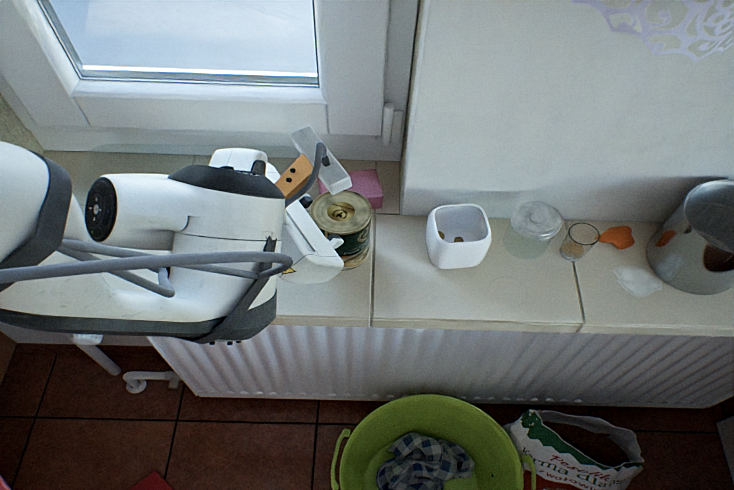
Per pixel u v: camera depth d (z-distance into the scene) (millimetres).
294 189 711
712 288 903
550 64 703
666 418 1612
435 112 779
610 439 1456
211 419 1572
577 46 679
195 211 556
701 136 812
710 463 1550
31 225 377
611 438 1486
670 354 1193
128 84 893
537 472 1345
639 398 1503
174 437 1545
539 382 1387
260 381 1404
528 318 897
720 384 1368
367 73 841
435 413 1454
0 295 395
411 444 1488
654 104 759
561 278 938
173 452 1523
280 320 906
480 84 733
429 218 895
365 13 752
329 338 1154
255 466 1511
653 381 1369
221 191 553
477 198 953
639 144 829
